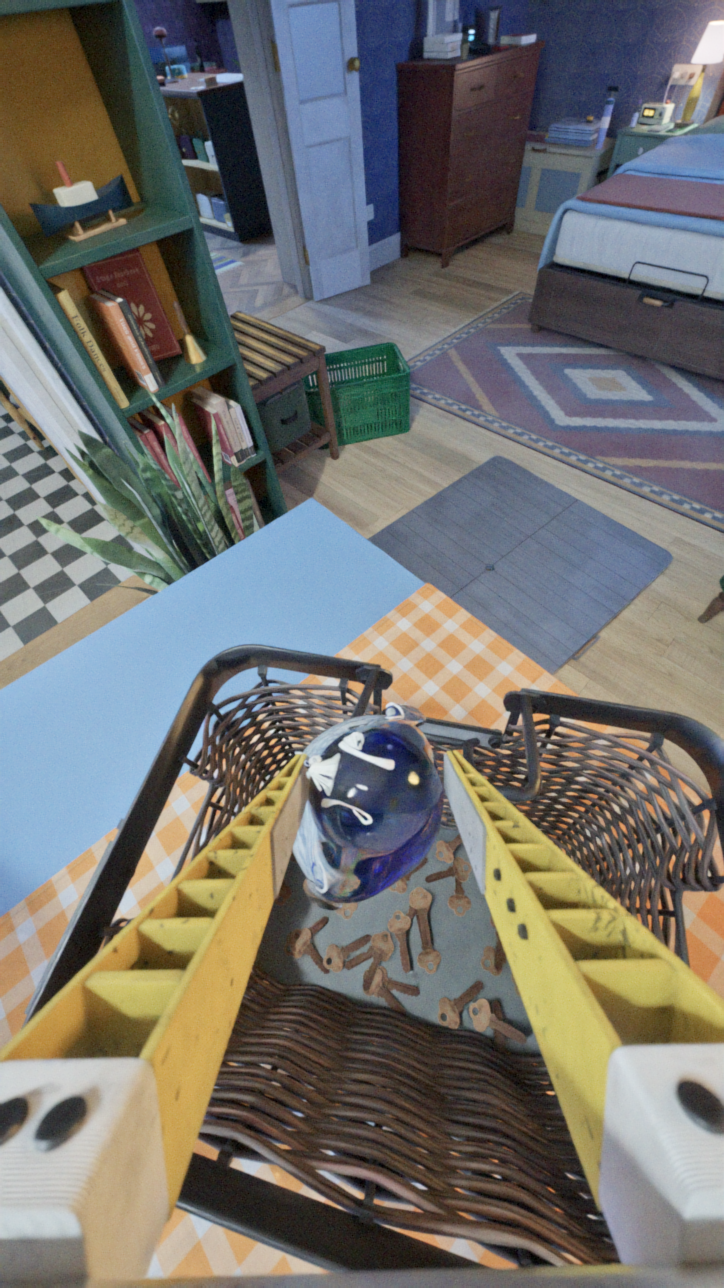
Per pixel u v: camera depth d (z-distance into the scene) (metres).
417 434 2.290
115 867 0.270
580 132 3.219
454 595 1.632
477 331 2.851
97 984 0.058
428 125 2.914
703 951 0.423
